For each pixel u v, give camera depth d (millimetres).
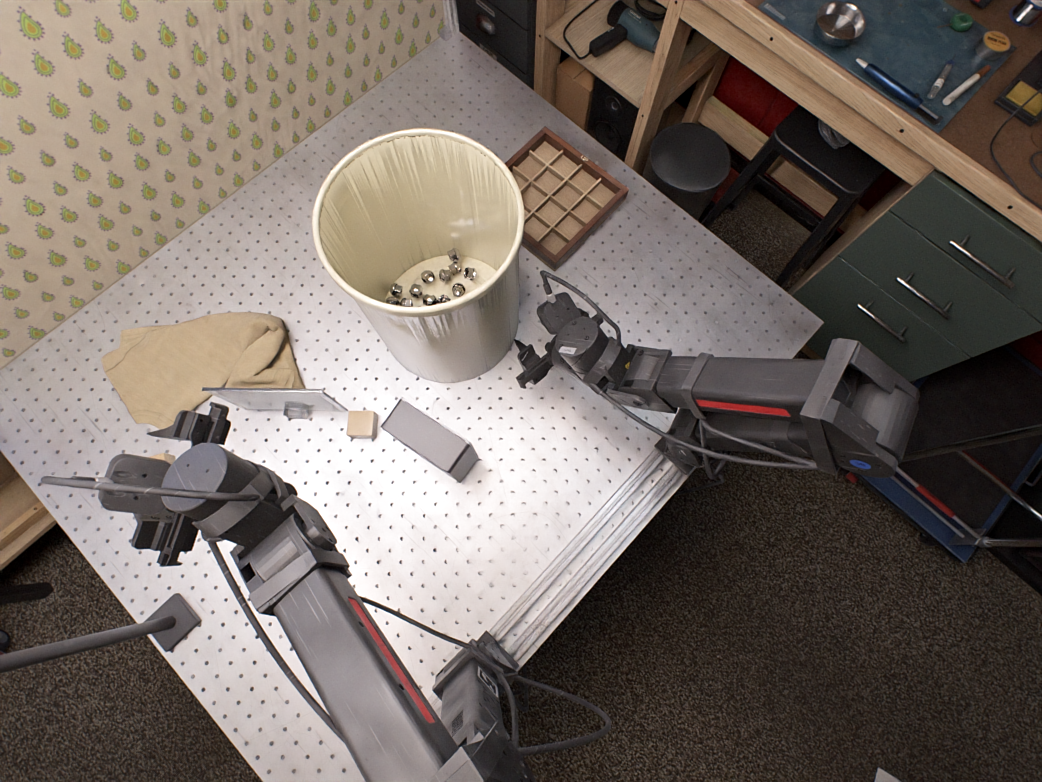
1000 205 1004
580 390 898
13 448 854
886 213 1194
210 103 838
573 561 824
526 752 466
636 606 1620
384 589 808
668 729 1533
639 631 1601
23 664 541
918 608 1634
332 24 898
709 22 1194
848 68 1046
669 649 1590
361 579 811
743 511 1702
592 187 979
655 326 932
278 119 948
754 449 638
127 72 725
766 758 1518
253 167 979
